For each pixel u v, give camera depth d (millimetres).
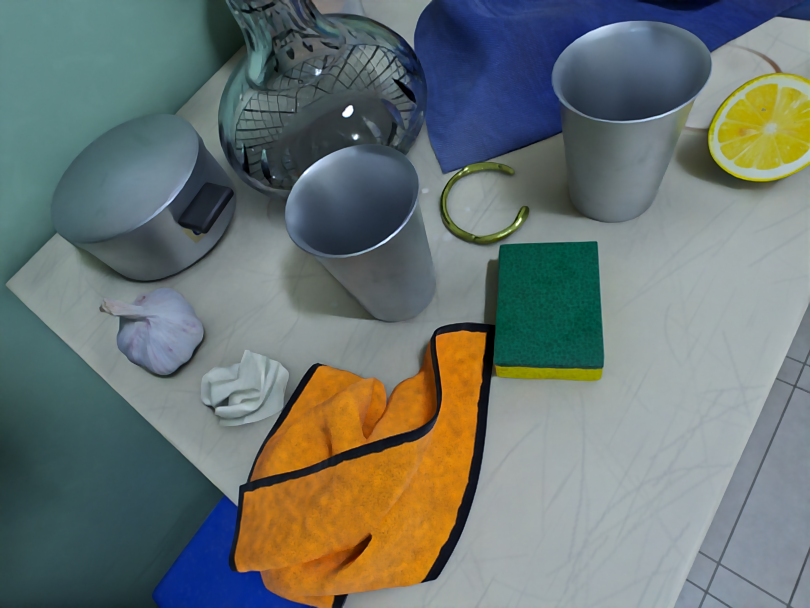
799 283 283
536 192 360
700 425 262
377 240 349
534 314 290
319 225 306
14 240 462
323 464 271
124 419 643
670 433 264
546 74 403
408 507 259
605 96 315
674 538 242
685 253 309
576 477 266
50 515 614
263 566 267
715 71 370
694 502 247
